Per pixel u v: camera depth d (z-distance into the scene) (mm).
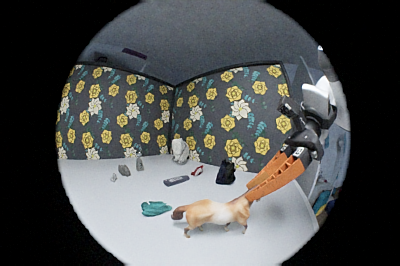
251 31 620
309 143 72
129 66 880
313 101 70
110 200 162
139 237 90
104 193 173
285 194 259
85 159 306
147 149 907
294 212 132
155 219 178
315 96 58
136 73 659
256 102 590
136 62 854
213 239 132
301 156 82
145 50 1048
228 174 443
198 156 889
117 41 453
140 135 834
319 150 54
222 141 752
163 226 159
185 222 193
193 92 945
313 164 418
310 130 81
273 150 520
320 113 64
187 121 981
